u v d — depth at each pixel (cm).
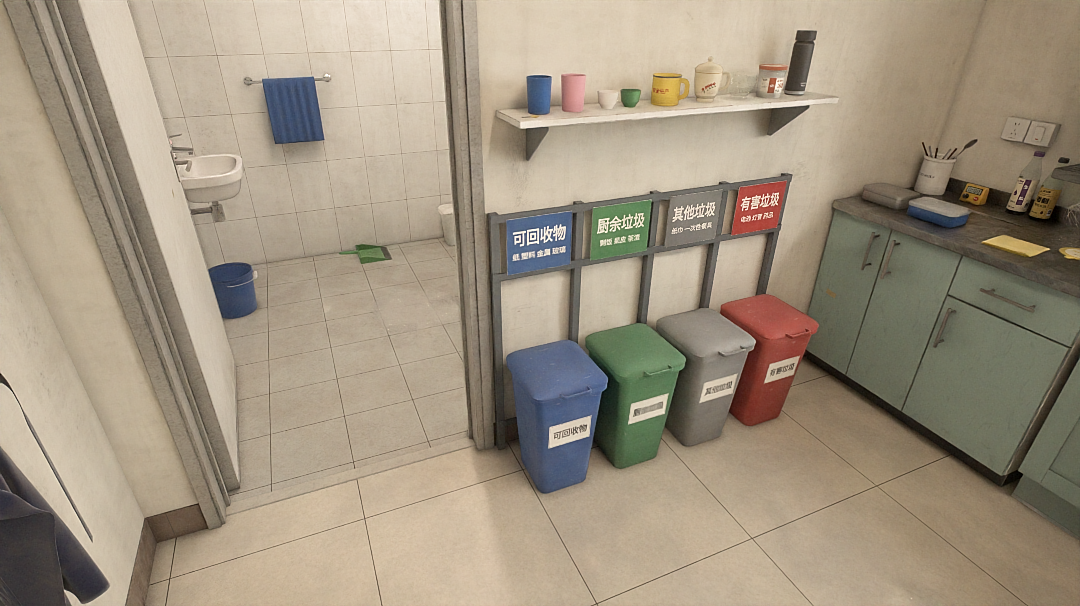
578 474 210.1
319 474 217.0
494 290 194.8
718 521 198.2
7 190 133.1
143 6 305.2
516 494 208.7
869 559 185.0
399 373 275.6
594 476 216.7
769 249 241.2
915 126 248.0
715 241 225.4
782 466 221.8
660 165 203.5
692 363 209.7
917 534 193.7
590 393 184.8
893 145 247.7
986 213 231.1
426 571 180.5
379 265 386.8
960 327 208.7
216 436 196.9
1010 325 193.3
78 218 141.0
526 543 189.9
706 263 232.8
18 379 126.9
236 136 349.4
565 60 172.8
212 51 325.9
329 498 206.6
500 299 197.4
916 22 222.0
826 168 237.5
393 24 356.7
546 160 184.9
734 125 208.8
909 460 224.9
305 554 185.8
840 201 243.9
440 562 183.4
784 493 209.6
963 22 232.1
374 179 394.0
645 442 216.9
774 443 233.2
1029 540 191.7
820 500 206.7
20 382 127.5
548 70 172.0
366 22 350.3
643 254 213.6
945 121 254.4
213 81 332.4
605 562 183.6
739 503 205.4
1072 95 212.1
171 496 184.2
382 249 409.7
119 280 149.7
